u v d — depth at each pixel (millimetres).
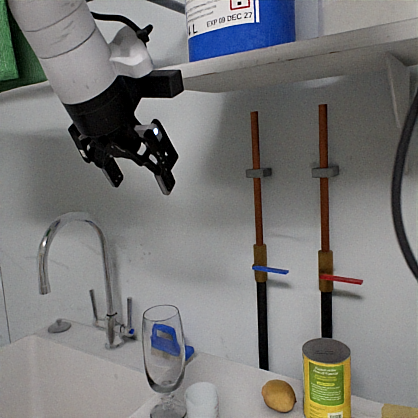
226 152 878
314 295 816
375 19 467
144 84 510
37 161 1255
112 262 1135
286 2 594
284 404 643
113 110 446
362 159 726
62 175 1199
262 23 557
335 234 773
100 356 1042
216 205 914
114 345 1074
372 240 737
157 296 1058
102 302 1185
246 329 920
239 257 901
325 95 745
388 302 738
